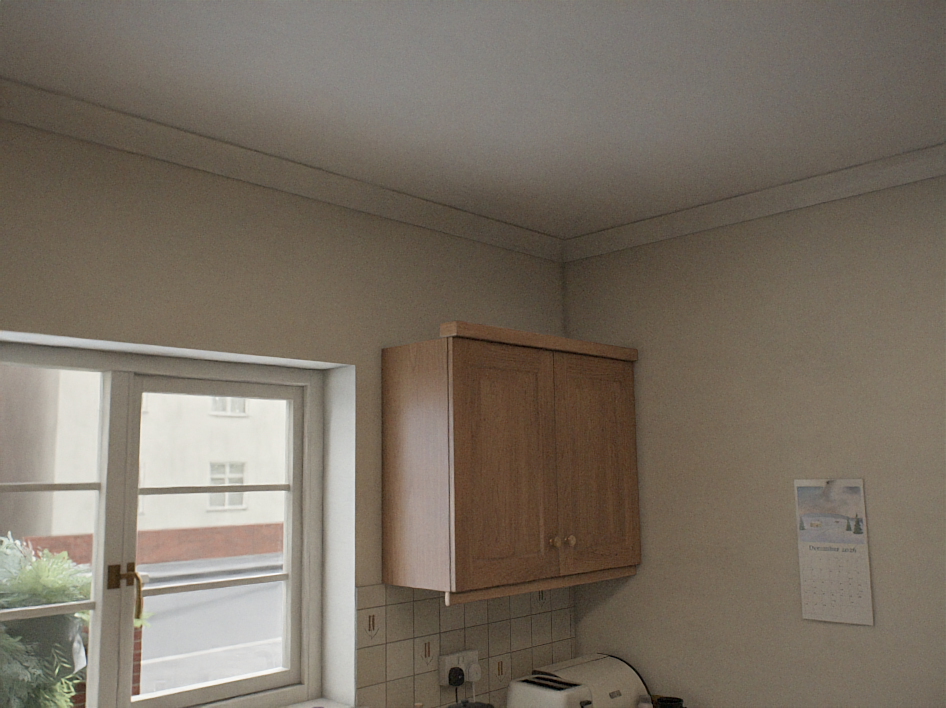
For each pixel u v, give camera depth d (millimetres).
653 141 2361
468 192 2763
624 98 2086
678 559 2953
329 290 2590
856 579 2530
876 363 2550
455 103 2097
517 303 3204
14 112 1988
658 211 3000
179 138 2247
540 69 1928
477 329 2534
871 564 2511
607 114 2177
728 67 1934
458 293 2985
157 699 2272
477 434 2525
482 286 3077
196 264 2286
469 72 1937
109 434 2233
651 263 3134
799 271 2740
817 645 2600
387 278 2760
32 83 1954
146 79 1944
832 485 2604
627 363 3111
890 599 2467
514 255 3221
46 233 2019
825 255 2685
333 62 1879
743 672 2756
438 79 1968
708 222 2973
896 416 2498
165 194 2244
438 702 2712
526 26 1741
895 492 2482
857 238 2621
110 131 2140
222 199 2363
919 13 1717
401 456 2595
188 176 2297
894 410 2503
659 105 2129
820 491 2628
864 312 2587
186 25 1715
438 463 2479
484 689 2861
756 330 2825
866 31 1785
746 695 2742
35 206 2008
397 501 2590
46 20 1687
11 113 1984
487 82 1988
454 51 1839
